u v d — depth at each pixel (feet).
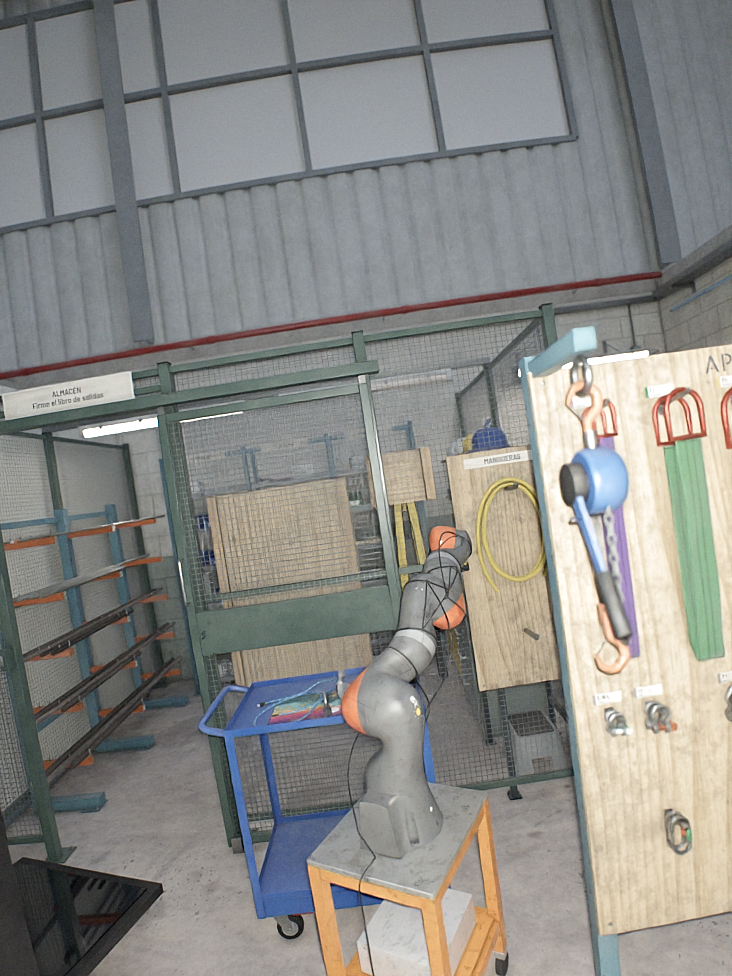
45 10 16.090
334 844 4.774
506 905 6.128
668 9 15.949
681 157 16.160
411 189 16.157
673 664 4.009
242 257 16.251
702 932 5.269
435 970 4.048
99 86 16.346
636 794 4.032
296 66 16.051
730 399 3.960
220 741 7.970
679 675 4.011
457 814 4.949
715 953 4.998
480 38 15.977
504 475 7.779
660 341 15.978
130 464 16.124
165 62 16.310
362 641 8.002
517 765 8.016
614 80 16.019
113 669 11.472
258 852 7.782
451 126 16.265
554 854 6.839
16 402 7.925
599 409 3.209
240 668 8.070
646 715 3.928
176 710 13.953
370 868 4.394
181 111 16.338
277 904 5.956
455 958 4.649
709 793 4.027
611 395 3.974
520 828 7.470
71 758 9.437
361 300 16.241
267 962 5.787
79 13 16.302
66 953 5.181
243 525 8.099
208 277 16.388
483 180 16.243
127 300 16.337
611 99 16.033
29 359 16.380
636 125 15.874
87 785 10.469
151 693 15.548
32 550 11.336
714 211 16.184
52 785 10.627
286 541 8.097
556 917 5.830
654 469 3.982
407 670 5.161
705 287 13.666
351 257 16.218
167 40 16.295
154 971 5.818
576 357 3.214
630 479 3.985
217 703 6.682
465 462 7.780
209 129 16.342
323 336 16.080
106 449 15.394
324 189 16.298
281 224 16.287
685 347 14.982
